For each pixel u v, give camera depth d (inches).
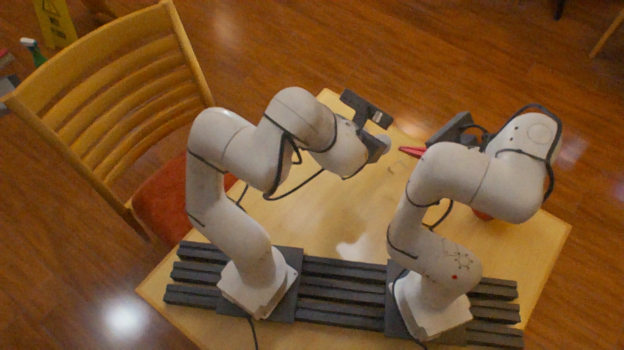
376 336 37.94
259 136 23.55
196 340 37.73
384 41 96.55
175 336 64.57
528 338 64.66
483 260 41.52
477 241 42.50
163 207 54.59
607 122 85.31
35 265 70.02
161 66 50.25
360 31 98.15
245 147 23.75
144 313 66.25
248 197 44.85
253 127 24.91
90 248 71.53
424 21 99.94
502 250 42.04
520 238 42.68
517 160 22.72
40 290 67.97
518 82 90.54
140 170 79.21
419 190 24.65
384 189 45.41
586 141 82.97
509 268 41.13
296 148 23.47
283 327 38.29
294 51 94.84
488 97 88.43
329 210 44.14
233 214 29.84
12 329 64.97
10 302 67.00
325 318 37.17
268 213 43.94
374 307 39.22
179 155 59.19
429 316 34.21
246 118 85.40
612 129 84.45
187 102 55.39
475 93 88.96
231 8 101.92
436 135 33.46
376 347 37.48
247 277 32.72
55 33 90.39
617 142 82.88
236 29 98.29
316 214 43.90
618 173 79.36
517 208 22.45
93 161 49.13
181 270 39.54
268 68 92.23
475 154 23.42
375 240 42.51
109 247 71.64
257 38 96.84
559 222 43.61
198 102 56.34
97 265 70.07
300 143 24.69
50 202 75.81
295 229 43.06
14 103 39.99
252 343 37.60
